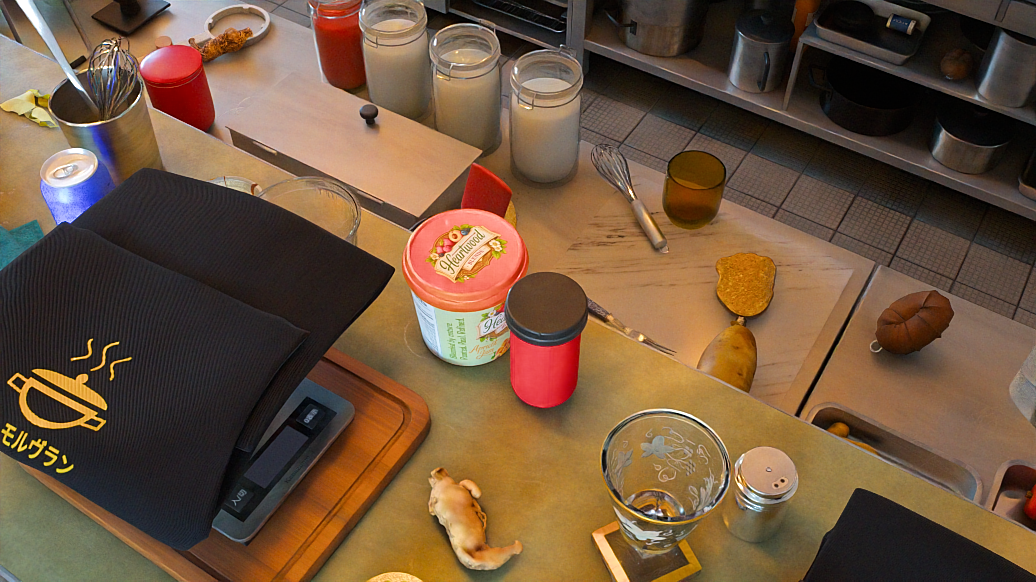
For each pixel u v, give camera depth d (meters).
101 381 0.771
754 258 1.240
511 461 0.889
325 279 0.849
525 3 2.789
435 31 2.980
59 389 0.767
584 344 0.973
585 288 1.280
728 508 0.828
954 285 2.337
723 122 2.712
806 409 1.162
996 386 1.182
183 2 1.695
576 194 1.391
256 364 0.771
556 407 0.926
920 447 1.091
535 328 0.823
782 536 0.841
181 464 0.725
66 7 1.532
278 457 0.842
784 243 1.330
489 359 0.954
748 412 0.922
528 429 0.910
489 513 0.856
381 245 1.057
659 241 1.308
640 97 2.781
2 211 1.091
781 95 2.505
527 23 2.812
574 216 1.364
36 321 0.807
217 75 1.565
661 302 1.265
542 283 0.854
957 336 1.230
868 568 0.673
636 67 2.619
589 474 0.880
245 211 0.885
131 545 0.824
